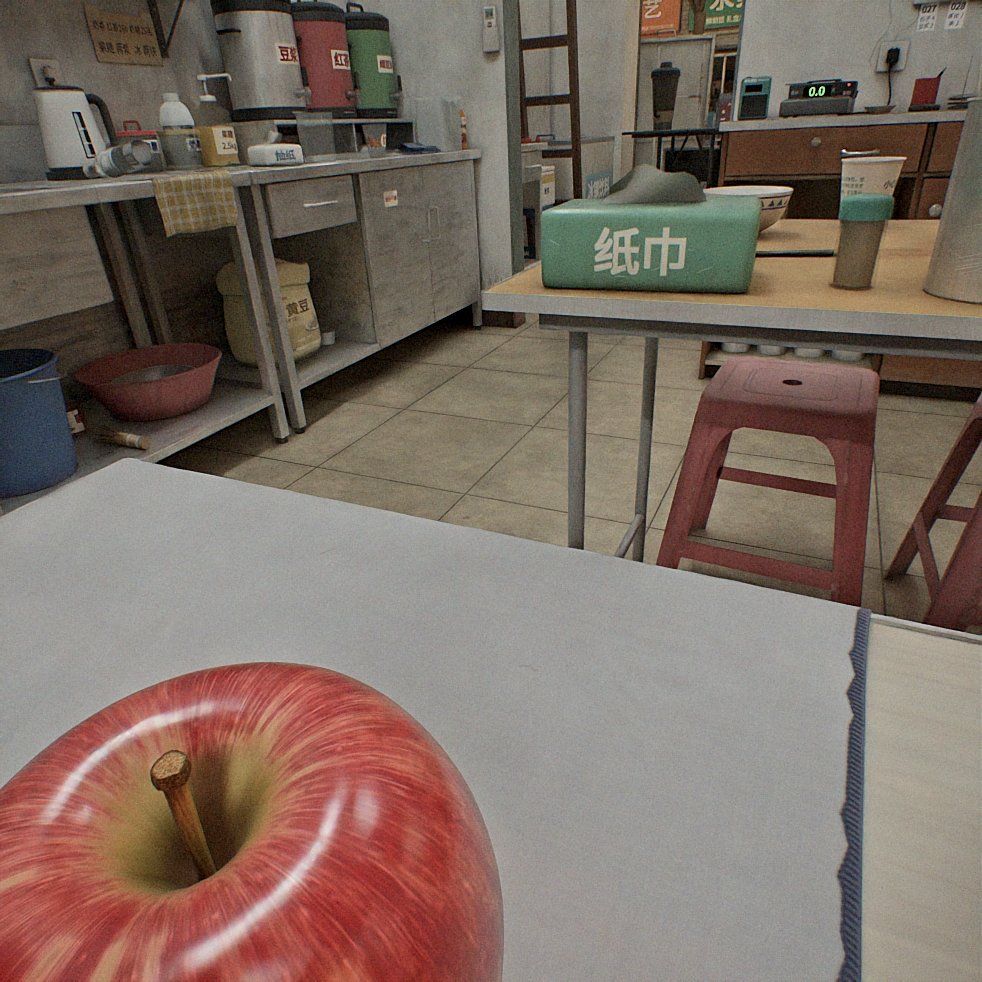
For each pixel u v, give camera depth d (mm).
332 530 274
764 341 618
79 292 1520
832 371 1228
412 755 92
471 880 86
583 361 773
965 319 518
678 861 146
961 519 1308
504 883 144
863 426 1042
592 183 4636
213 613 231
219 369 2363
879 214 579
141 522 290
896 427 2076
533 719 183
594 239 638
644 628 214
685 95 5329
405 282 2643
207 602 237
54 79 1751
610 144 4856
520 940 133
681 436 2090
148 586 247
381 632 218
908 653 200
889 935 132
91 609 236
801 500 1708
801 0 2312
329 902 72
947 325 525
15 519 292
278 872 74
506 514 1713
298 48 2490
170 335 2327
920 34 2225
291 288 2278
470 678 198
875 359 2266
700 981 126
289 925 70
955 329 524
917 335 536
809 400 1108
